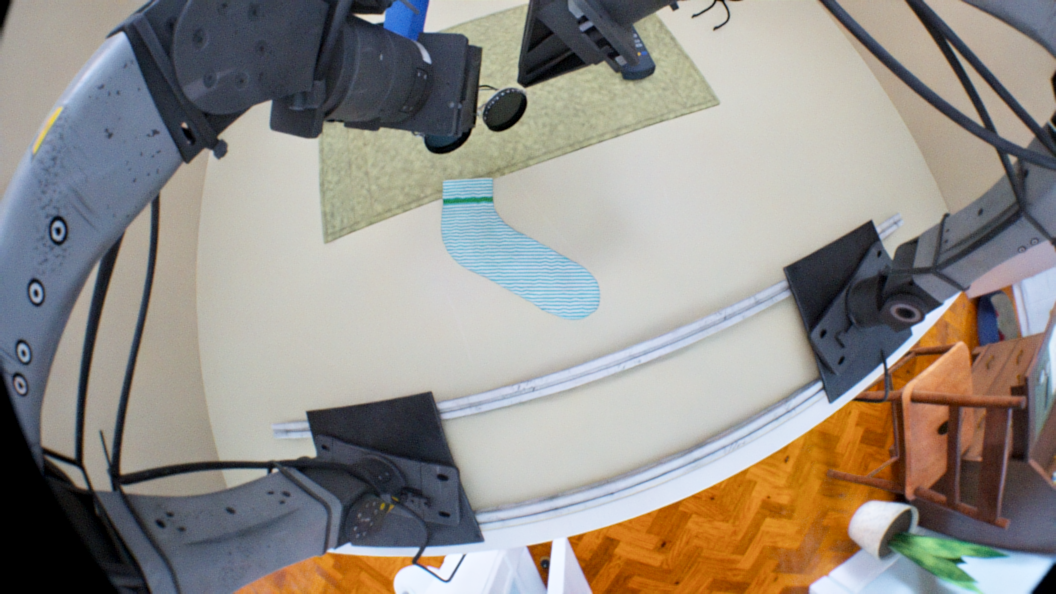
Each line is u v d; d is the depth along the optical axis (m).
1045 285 0.811
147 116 0.053
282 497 0.138
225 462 0.121
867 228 0.412
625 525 0.907
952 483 0.359
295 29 0.104
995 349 0.846
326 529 0.148
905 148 0.496
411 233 0.439
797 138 0.495
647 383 0.375
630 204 0.454
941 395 0.512
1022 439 0.284
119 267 0.224
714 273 0.421
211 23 0.066
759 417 0.340
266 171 0.475
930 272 0.211
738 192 0.461
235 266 0.413
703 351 0.387
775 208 0.452
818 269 0.393
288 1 0.095
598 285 0.416
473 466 0.336
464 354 0.386
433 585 0.528
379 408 0.334
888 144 0.498
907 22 0.431
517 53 0.543
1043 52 0.167
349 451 0.302
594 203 0.455
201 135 0.079
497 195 0.458
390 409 0.334
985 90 0.311
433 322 0.399
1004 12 0.068
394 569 0.785
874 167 0.479
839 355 0.342
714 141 0.490
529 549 0.868
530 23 0.233
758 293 0.392
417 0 0.217
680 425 0.355
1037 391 0.303
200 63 0.067
